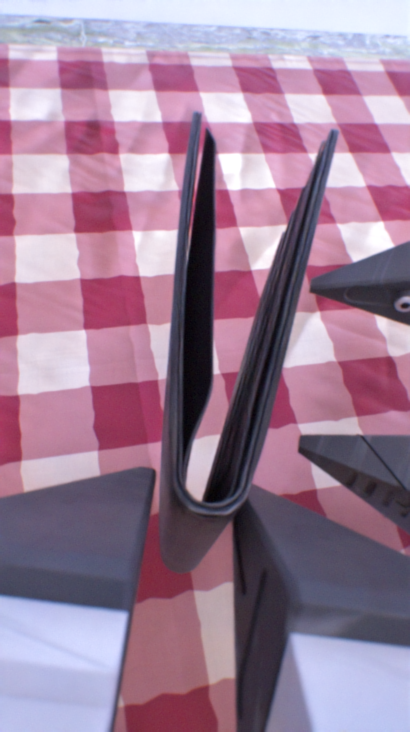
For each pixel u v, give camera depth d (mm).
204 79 400
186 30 431
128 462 245
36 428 246
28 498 74
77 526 65
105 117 361
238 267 313
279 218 339
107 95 373
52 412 251
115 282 293
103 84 378
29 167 327
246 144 370
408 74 449
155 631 212
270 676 59
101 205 320
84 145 344
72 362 265
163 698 201
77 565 54
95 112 361
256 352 123
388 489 110
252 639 75
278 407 271
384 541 245
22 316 274
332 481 256
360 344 299
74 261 297
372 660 53
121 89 379
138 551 61
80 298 285
